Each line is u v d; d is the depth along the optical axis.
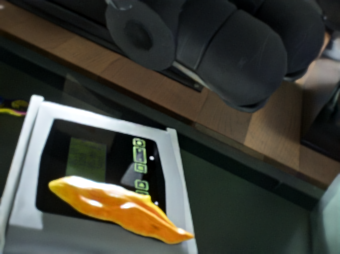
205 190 0.583
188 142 0.528
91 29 0.625
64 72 0.544
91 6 0.609
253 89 0.120
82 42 0.607
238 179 0.560
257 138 0.560
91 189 0.297
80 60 0.565
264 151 0.540
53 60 0.560
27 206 0.275
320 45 0.141
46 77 0.544
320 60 0.709
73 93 0.544
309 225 0.561
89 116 0.375
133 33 0.128
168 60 0.127
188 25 0.120
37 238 0.261
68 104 0.583
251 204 0.572
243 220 0.587
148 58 0.132
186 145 0.531
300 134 0.604
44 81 0.548
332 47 0.664
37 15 0.623
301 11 0.138
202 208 0.597
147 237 0.288
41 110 0.359
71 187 0.293
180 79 0.610
